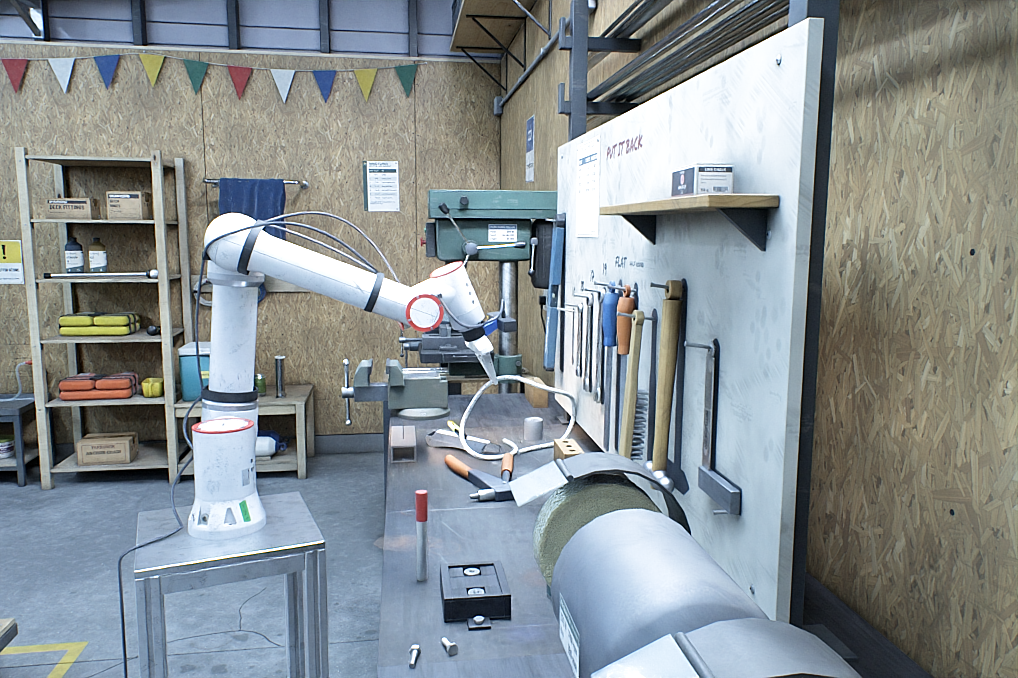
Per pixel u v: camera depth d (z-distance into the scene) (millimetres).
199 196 4570
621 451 1340
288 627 1798
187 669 2499
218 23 4551
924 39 939
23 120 4386
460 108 4712
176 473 4287
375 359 4844
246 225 1522
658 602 577
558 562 741
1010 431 815
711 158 1071
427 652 963
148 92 4456
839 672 459
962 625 890
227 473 1525
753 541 960
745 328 972
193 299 4643
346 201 4691
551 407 2298
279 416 4808
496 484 1529
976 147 857
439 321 1618
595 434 1731
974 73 859
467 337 1786
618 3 2213
